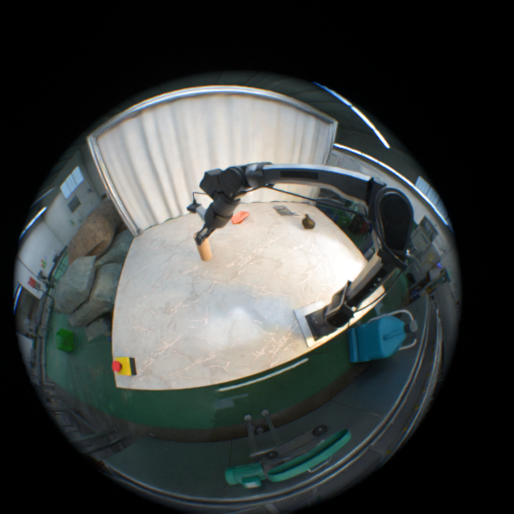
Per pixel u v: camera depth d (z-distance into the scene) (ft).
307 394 2.951
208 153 1.354
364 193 0.227
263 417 2.706
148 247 1.954
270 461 0.745
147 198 1.676
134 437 1.666
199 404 2.928
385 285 4.801
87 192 6.990
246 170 0.508
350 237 6.756
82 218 10.400
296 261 1.703
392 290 4.615
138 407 2.540
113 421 1.760
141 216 1.993
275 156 1.545
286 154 1.492
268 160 1.627
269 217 2.250
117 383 0.901
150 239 2.070
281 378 3.306
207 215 0.972
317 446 0.718
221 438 2.312
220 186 0.673
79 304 1.461
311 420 1.981
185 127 0.689
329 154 1.187
